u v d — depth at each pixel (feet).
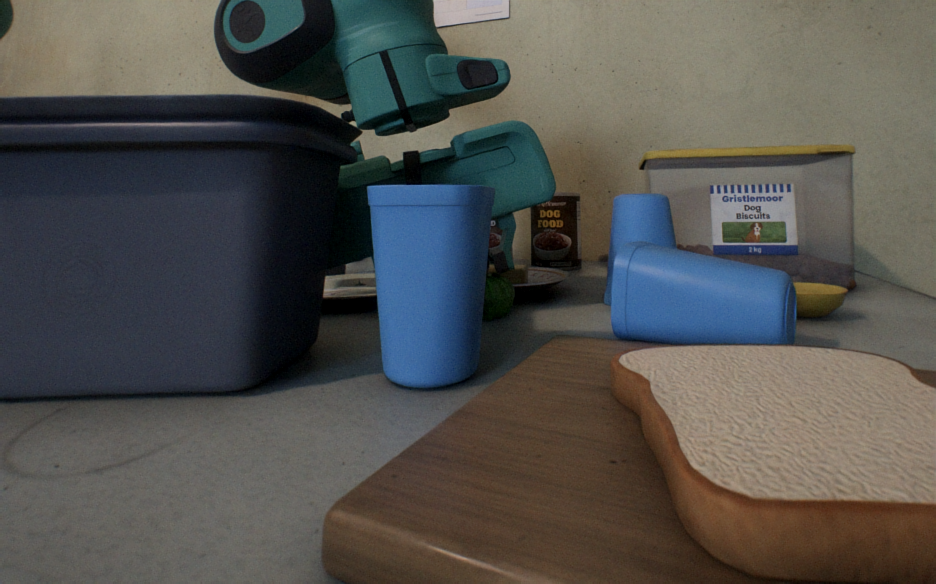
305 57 1.202
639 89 2.775
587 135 2.830
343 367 0.863
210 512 0.452
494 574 0.314
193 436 0.602
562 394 0.601
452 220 0.761
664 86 2.734
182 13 4.023
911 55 2.383
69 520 0.445
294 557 0.392
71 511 0.458
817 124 2.470
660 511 0.366
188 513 0.451
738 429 0.410
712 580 0.299
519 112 2.979
